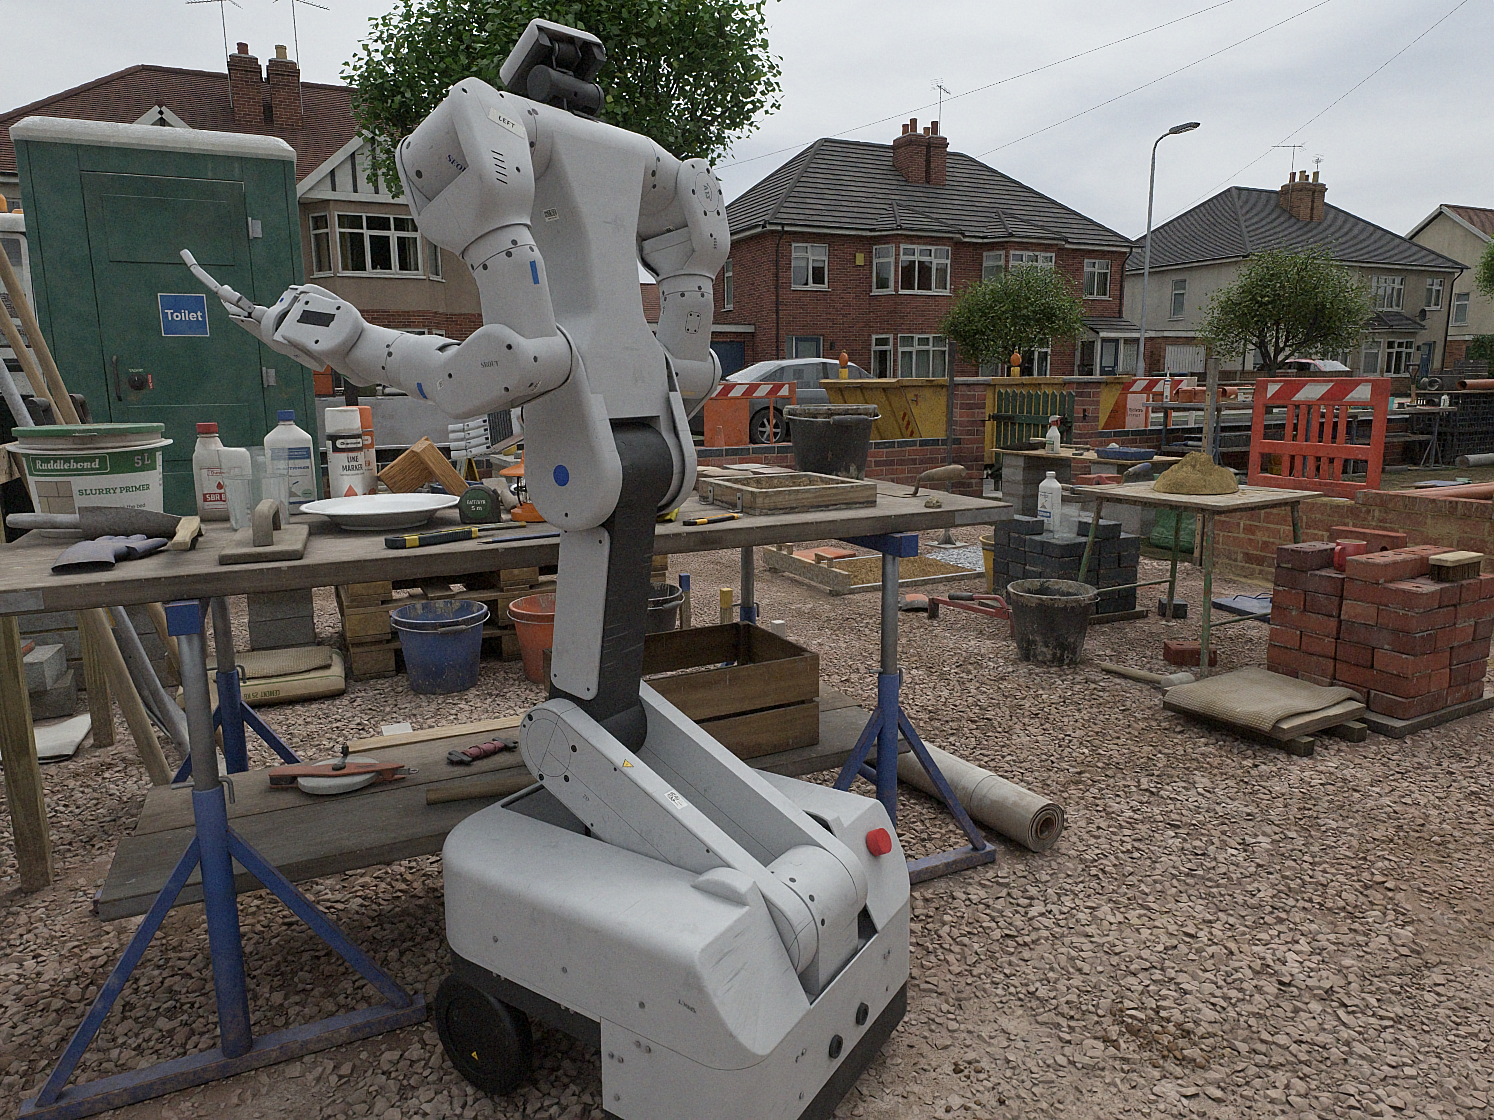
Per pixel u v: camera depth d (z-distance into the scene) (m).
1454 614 2.852
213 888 1.416
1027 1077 1.453
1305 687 2.896
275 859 1.576
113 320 4.521
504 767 1.940
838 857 1.368
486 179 1.098
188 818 1.728
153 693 2.252
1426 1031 1.544
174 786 1.387
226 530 1.725
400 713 3.076
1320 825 2.250
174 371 4.659
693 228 1.484
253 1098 1.430
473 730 2.373
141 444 1.690
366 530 1.706
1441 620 2.810
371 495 1.892
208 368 4.718
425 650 3.201
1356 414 9.400
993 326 26.218
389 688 3.330
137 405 4.615
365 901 1.975
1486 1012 1.589
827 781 2.531
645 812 1.348
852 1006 1.339
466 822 1.464
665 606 3.453
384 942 1.817
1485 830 2.215
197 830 1.402
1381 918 1.862
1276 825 2.255
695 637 2.229
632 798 1.358
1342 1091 1.416
